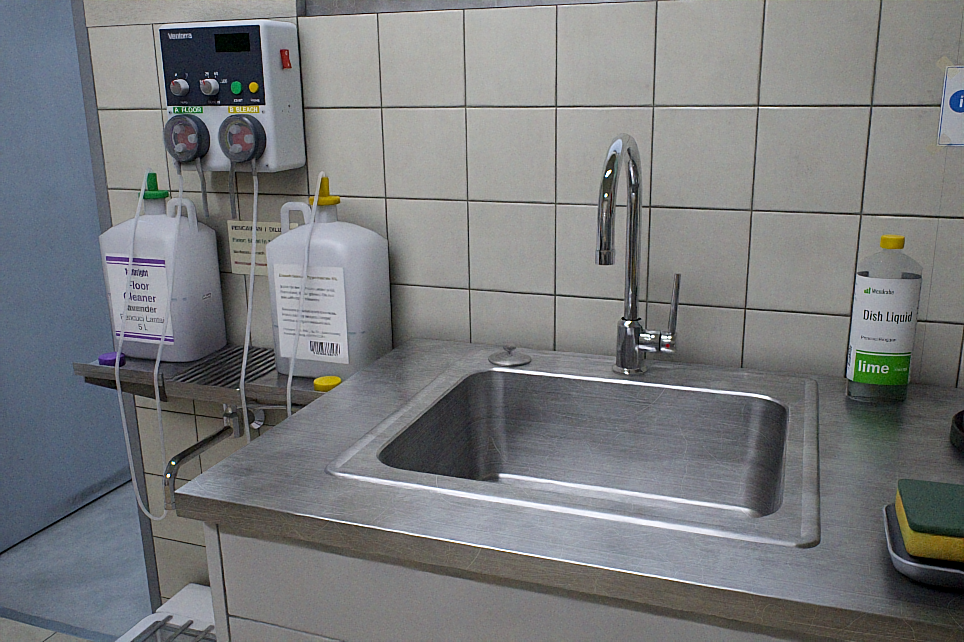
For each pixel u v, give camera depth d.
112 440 2.944
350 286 1.387
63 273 2.696
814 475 0.956
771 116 1.234
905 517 0.775
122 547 2.606
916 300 1.132
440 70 1.385
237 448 1.726
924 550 0.748
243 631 1.022
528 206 1.392
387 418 1.138
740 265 1.302
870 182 1.212
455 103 1.390
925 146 1.177
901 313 1.133
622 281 1.371
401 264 1.497
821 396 1.203
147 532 1.873
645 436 1.274
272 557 0.977
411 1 1.403
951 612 0.714
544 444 1.331
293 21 1.451
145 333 1.552
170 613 1.731
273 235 1.568
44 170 2.598
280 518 0.906
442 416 1.225
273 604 0.995
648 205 1.327
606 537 0.841
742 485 1.237
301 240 1.397
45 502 2.705
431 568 0.905
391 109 1.431
